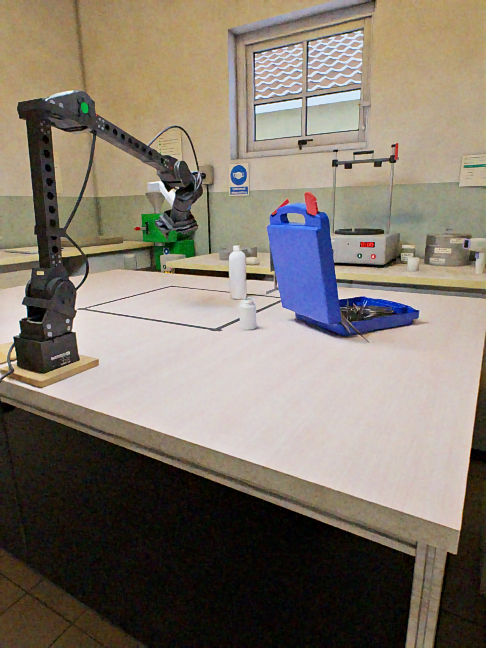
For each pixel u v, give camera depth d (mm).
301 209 1040
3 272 2281
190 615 975
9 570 1382
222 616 971
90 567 1112
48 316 850
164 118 2948
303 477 538
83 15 3087
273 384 822
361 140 2465
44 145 830
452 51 2033
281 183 2629
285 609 985
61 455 1624
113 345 1078
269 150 2735
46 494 1402
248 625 949
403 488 514
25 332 870
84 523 1268
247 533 1217
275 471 556
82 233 3383
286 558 1128
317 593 1024
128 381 850
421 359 940
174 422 683
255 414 705
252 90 2723
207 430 657
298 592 1028
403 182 2279
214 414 707
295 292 1177
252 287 1824
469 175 2112
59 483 1457
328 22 2380
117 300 1612
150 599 1017
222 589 1040
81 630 1182
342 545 1168
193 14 2655
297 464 566
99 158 3343
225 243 2941
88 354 1014
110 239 3068
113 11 2949
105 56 3076
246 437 635
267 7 2419
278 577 1071
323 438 628
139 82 2981
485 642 1127
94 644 1142
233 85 2708
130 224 3344
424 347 1018
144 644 912
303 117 2605
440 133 2139
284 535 1207
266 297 1617
